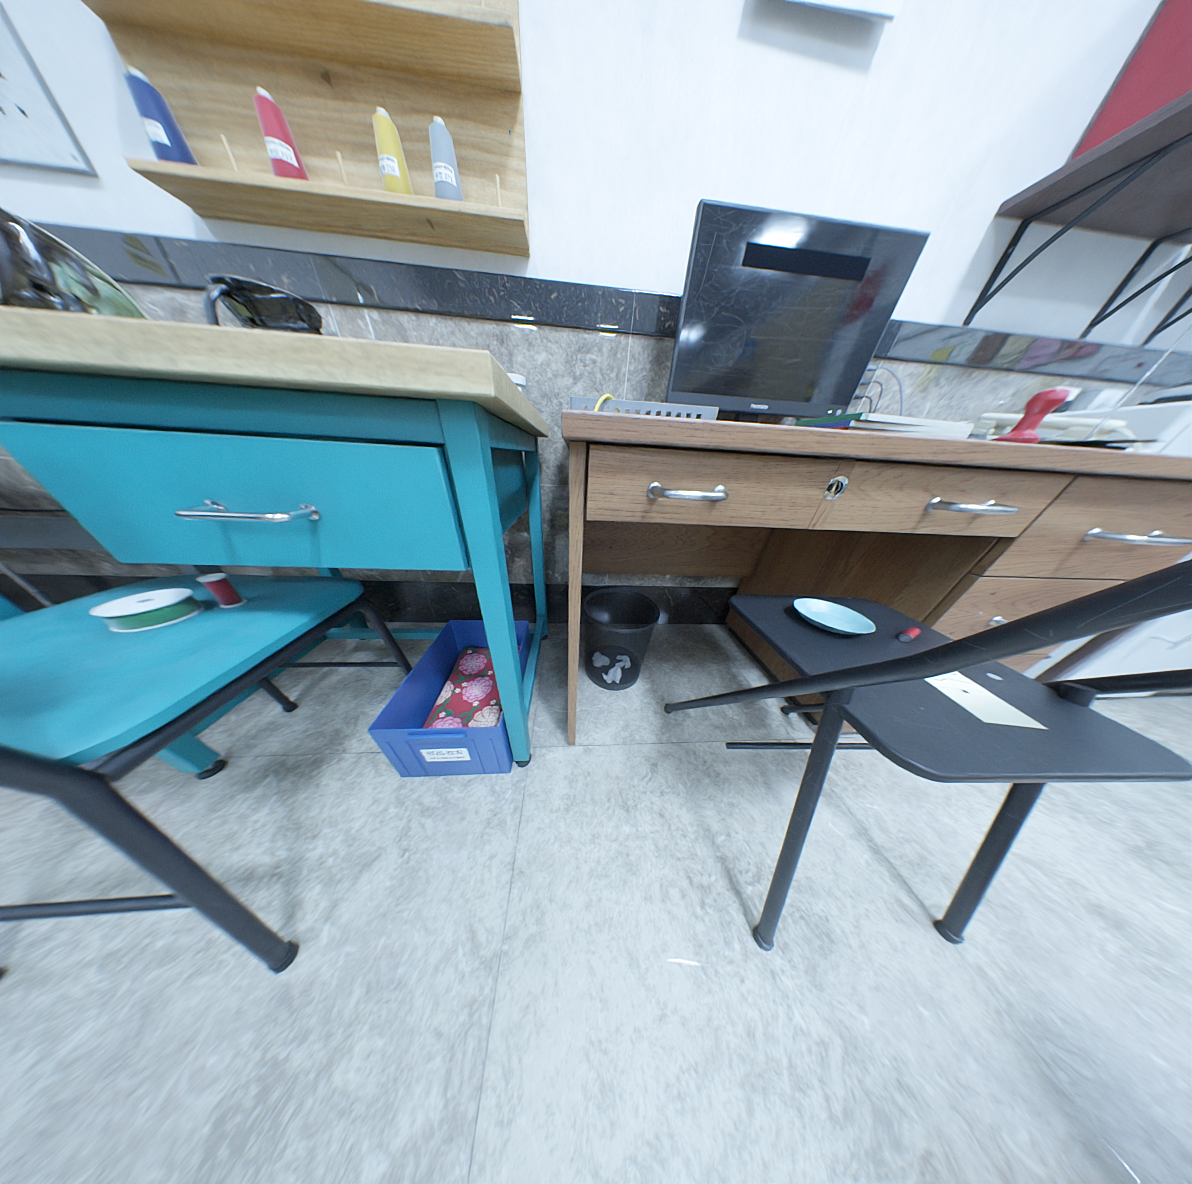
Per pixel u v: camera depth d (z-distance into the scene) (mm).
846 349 630
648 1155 290
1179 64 482
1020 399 827
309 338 203
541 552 874
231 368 210
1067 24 506
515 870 482
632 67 502
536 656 803
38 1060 317
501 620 397
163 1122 292
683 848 522
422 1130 295
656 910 448
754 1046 348
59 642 325
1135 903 487
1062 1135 310
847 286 572
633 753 686
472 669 806
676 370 632
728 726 771
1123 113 531
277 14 426
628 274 646
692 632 1189
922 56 514
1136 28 512
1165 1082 341
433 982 377
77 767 225
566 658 993
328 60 474
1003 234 648
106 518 280
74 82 478
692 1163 288
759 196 594
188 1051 326
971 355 751
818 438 307
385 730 505
